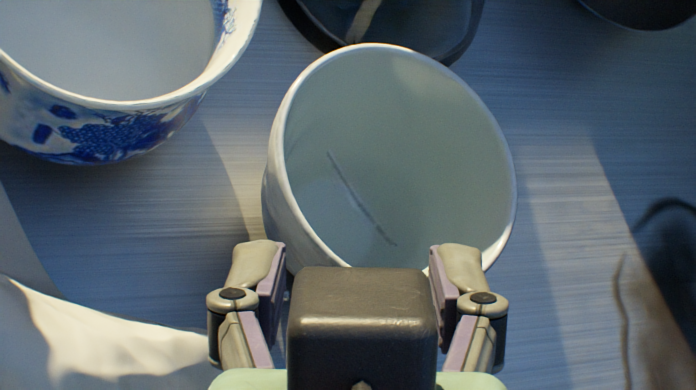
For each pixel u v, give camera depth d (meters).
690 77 0.483
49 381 0.262
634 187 0.445
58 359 0.265
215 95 0.379
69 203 0.344
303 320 0.171
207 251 0.358
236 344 0.235
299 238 0.310
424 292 0.182
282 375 0.199
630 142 0.453
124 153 0.326
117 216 0.349
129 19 0.362
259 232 0.368
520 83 0.438
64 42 0.350
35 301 0.274
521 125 0.431
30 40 0.345
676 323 0.429
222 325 0.250
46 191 0.342
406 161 0.368
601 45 0.465
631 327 0.420
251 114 0.383
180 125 0.336
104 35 0.356
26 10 0.347
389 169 0.371
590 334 0.410
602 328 0.414
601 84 0.457
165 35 0.364
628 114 0.458
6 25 0.343
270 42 0.396
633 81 0.466
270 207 0.327
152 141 0.330
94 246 0.343
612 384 0.407
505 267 0.405
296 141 0.347
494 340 0.249
